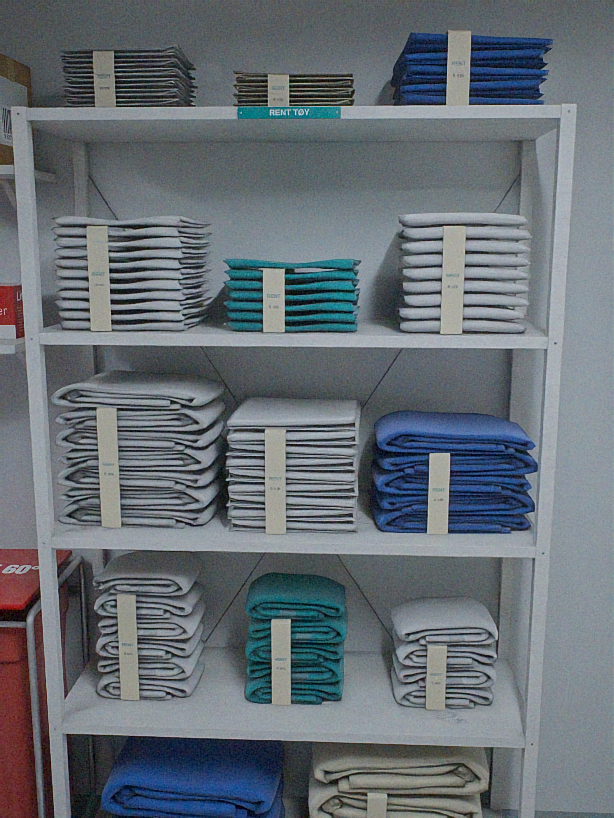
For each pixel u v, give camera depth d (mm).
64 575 2118
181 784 2031
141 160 2078
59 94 2058
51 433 2223
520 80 1687
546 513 1784
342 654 2016
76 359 2181
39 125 1761
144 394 1865
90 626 2322
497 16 1974
